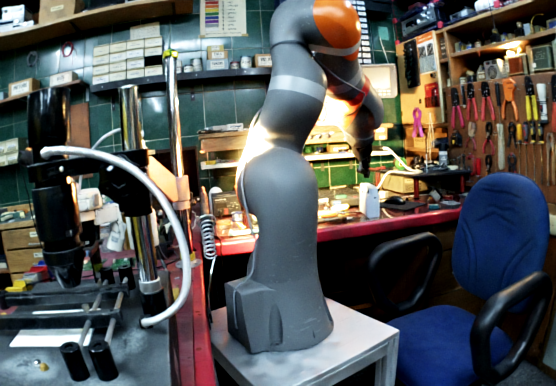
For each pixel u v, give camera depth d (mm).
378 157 2517
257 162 763
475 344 759
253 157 791
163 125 2142
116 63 1862
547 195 1290
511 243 1051
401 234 1755
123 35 1979
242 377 699
